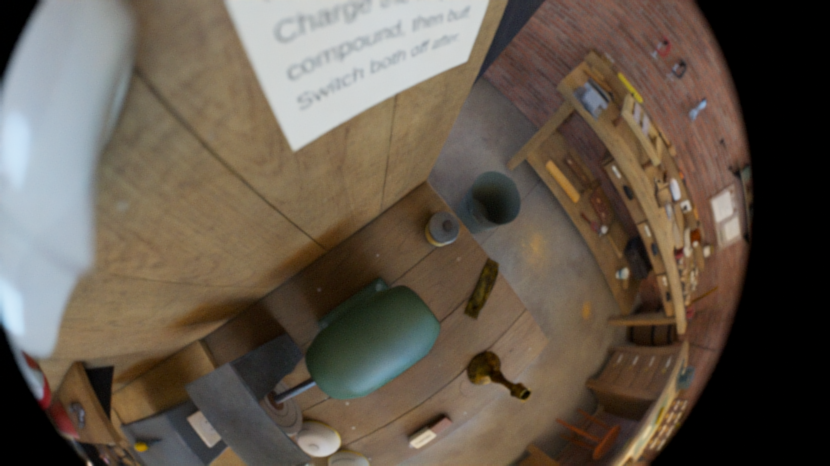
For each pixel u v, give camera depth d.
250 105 0.119
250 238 0.247
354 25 0.114
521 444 0.866
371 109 0.202
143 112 0.072
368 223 0.577
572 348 1.117
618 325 1.106
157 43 0.055
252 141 0.143
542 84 1.423
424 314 0.313
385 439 0.385
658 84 0.505
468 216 1.261
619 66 0.736
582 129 1.309
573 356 1.092
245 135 0.134
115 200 0.087
